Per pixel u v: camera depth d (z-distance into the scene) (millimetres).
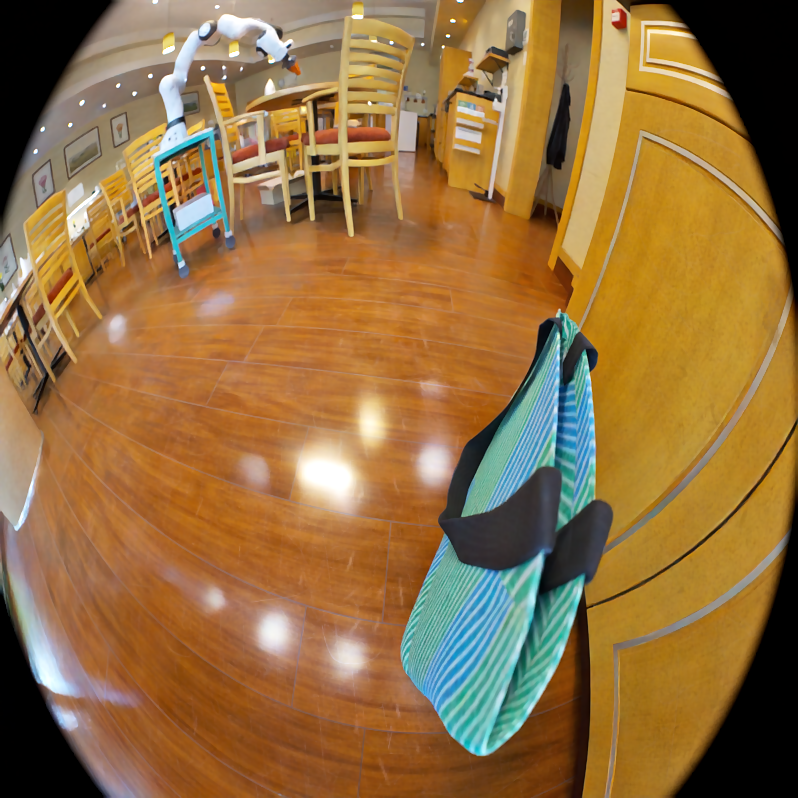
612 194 251
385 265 1064
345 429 586
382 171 2711
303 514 469
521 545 120
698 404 126
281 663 313
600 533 96
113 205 1161
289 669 310
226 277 1035
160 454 499
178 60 431
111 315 970
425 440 579
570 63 1060
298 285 954
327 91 821
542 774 178
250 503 469
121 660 192
